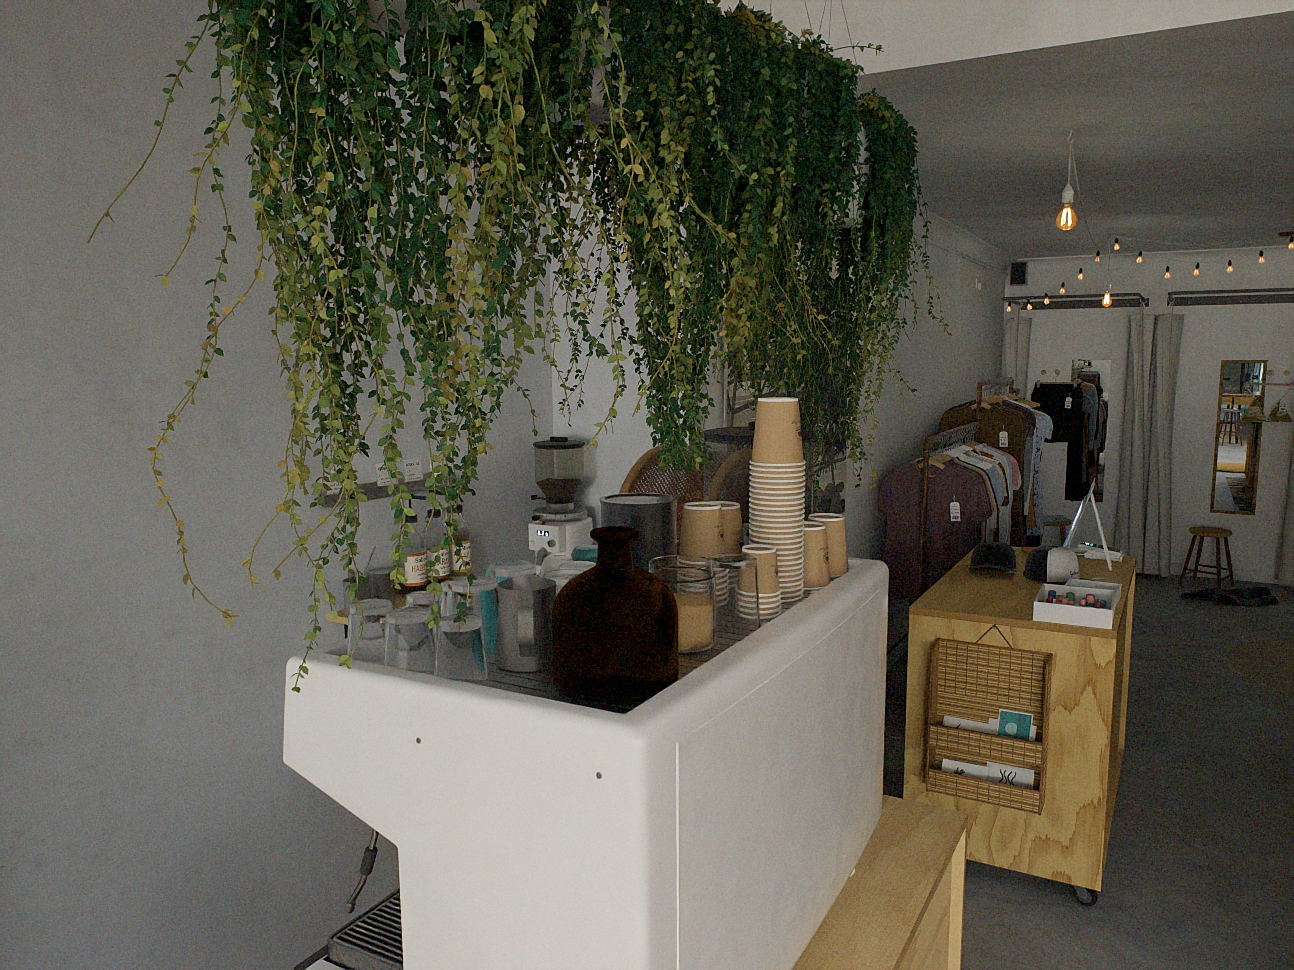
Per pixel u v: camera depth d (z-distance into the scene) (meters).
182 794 2.215
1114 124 3.361
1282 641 6.007
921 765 3.299
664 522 1.200
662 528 1.199
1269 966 2.836
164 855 2.184
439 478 0.838
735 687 1.009
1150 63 2.656
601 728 0.875
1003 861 3.202
